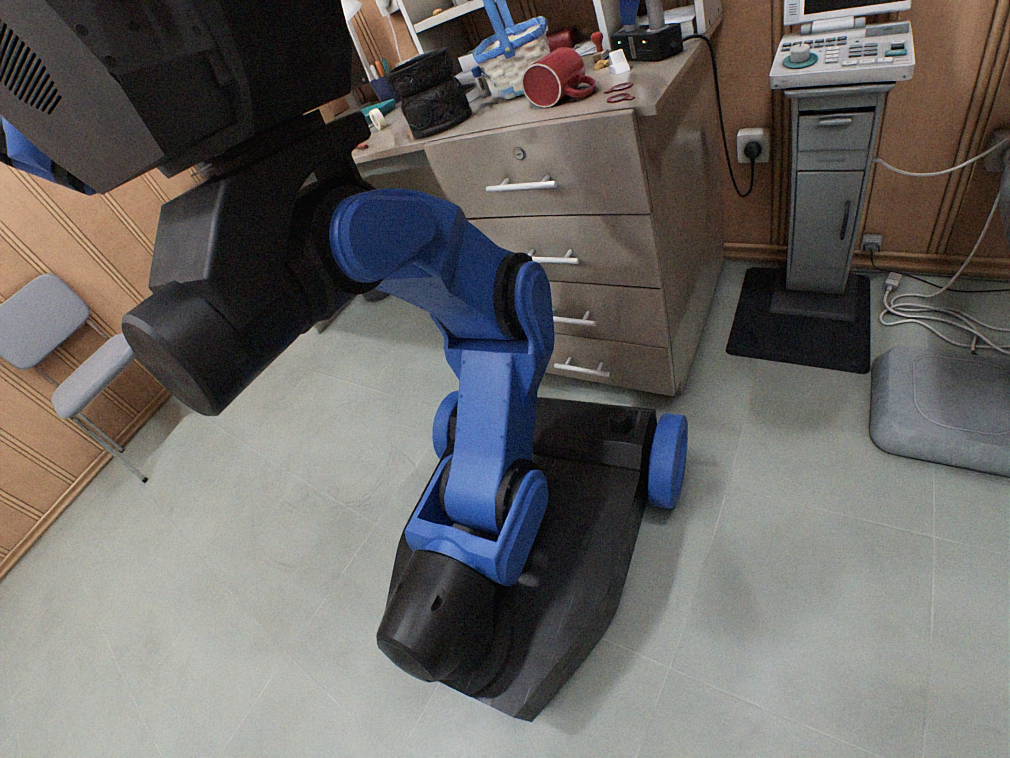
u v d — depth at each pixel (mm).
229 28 261
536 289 704
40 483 1764
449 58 841
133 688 1062
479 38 1304
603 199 771
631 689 740
